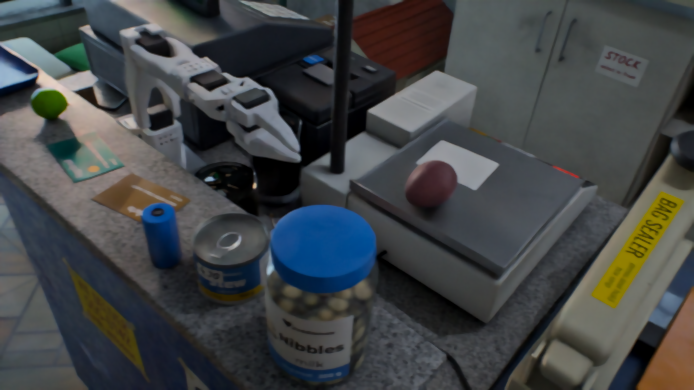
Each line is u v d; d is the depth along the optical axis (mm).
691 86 2060
